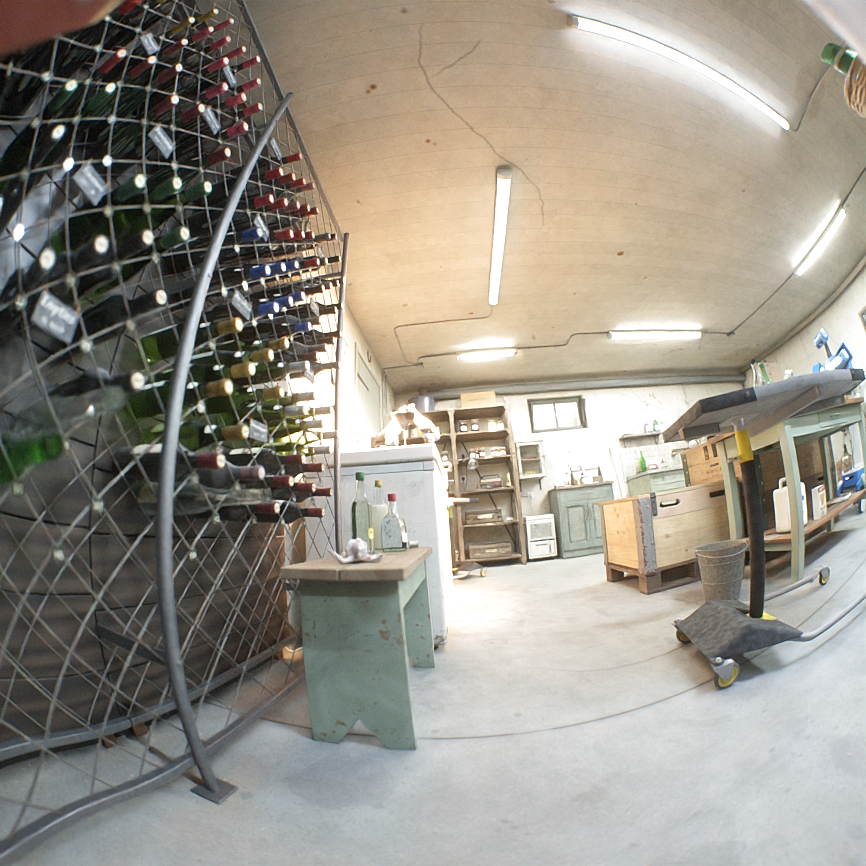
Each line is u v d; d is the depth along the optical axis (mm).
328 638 657
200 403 591
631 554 1738
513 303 2806
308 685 630
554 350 3667
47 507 348
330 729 595
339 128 1237
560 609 1623
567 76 922
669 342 3439
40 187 211
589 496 3647
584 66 838
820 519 907
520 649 1155
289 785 399
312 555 1357
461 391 4446
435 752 555
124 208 350
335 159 1416
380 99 1105
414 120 1235
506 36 751
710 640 616
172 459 477
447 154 1443
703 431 814
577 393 4411
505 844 239
